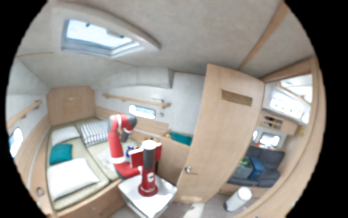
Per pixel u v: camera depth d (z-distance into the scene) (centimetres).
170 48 56.1
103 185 56.3
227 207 69.9
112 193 61.3
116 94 174.0
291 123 63.4
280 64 20.8
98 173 66.5
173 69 128.0
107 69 115.1
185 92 140.2
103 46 60.5
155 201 57.5
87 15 12.5
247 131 59.9
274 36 10.0
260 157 105.9
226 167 70.4
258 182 71.7
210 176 75.4
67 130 93.7
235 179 94.1
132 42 55.2
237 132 61.8
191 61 77.9
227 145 65.6
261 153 105.7
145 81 140.0
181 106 146.2
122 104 174.5
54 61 39.3
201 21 23.3
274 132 104.7
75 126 135.9
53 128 94.6
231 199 74.6
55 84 85.8
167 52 64.6
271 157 90.2
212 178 75.8
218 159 69.7
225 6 11.8
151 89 153.0
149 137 163.4
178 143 115.8
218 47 39.9
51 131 84.5
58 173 30.4
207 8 15.6
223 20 18.5
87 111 184.2
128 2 14.9
